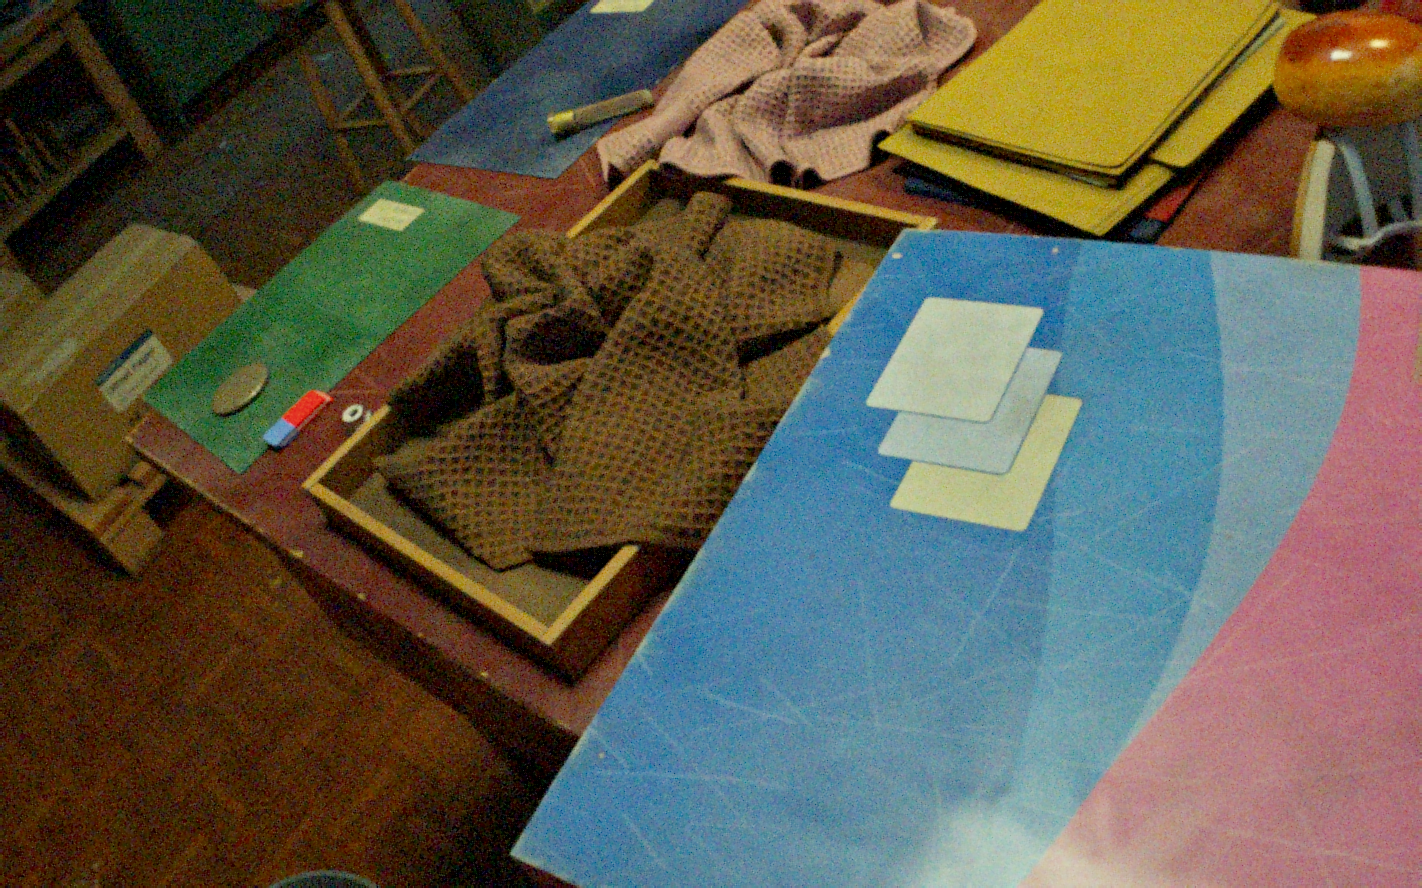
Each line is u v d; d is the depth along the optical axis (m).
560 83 1.207
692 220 0.883
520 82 1.242
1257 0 0.857
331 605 1.153
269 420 0.972
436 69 2.821
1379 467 0.397
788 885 0.373
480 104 1.239
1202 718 0.362
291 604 2.023
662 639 0.457
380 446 0.865
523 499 0.786
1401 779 0.324
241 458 0.949
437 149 1.201
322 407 0.954
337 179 3.097
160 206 3.450
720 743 0.417
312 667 1.903
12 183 3.544
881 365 0.517
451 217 1.093
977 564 0.432
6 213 3.540
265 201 3.174
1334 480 0.401
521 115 1.187
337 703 1.831
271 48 3.959
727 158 0.921
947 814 0.371
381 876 1.585
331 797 1.708
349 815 1.675
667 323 0.777
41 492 2.289
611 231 0.851
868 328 0.536
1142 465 0.435
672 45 1.182
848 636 0.430
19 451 2.443
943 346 0.512
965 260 0.545
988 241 0.549
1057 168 0.808
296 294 1.099
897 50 0.970
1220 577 0.393
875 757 0.394
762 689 0.427
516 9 2.875
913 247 0.564
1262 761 0.345
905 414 0.493
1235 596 0.386
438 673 1.029
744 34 1.011
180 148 3.729
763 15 1.016
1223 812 0.339
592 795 0.420
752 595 0.457
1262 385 0.440
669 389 0.778
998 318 0.513
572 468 0.746
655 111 1.027
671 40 1.191
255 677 1.931
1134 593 0.401
